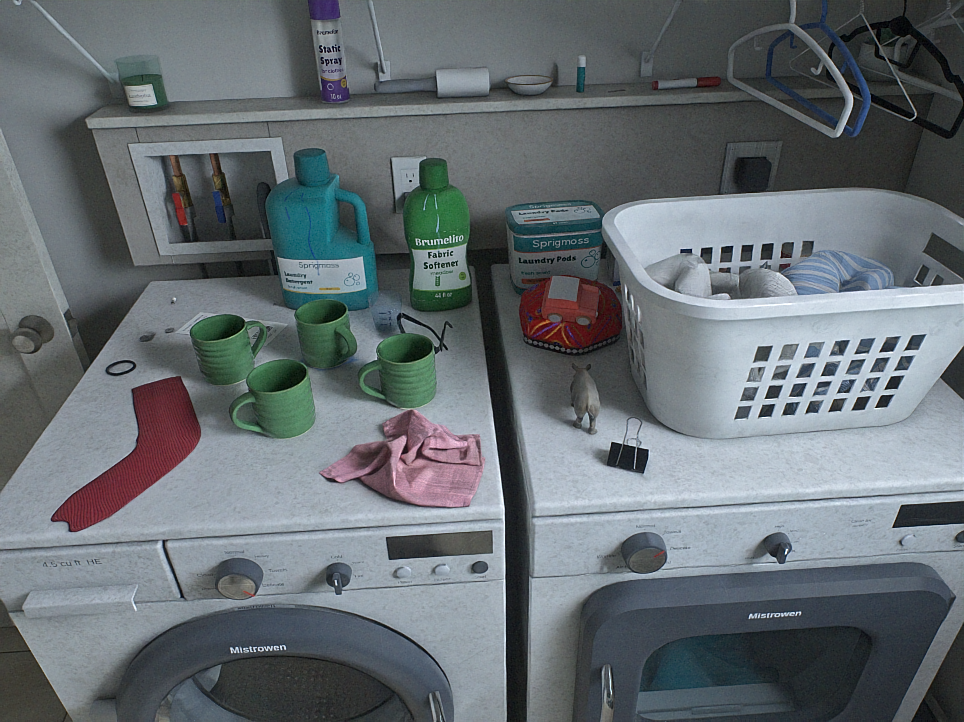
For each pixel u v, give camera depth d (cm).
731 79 136.0
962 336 94.7
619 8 140.9
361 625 102.2
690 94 139.4
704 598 100.1
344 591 100.7
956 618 112.3
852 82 143.2
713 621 102.1
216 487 98.1
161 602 99.8
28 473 101.5
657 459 100.5
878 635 106.4
